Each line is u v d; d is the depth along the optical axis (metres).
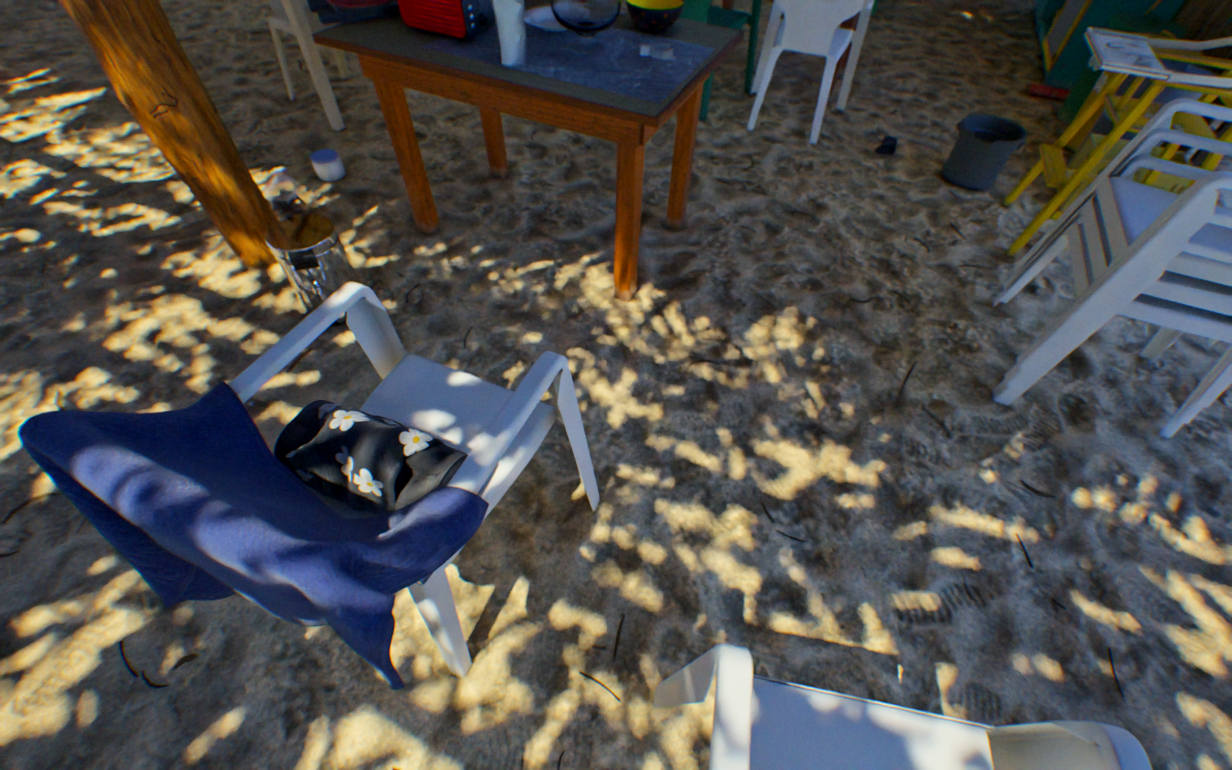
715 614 1.310
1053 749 0.754
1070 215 1.789
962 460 1.634
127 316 1.887
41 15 3.746
